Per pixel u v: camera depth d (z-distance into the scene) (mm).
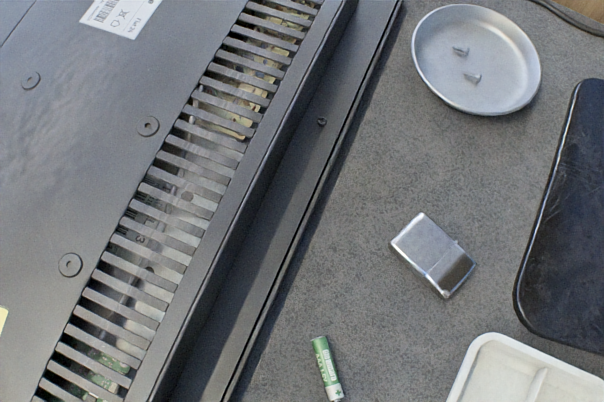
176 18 351
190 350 310
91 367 266
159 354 271
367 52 399
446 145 394
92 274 285
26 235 292
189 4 356
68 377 264
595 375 331
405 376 331
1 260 286
